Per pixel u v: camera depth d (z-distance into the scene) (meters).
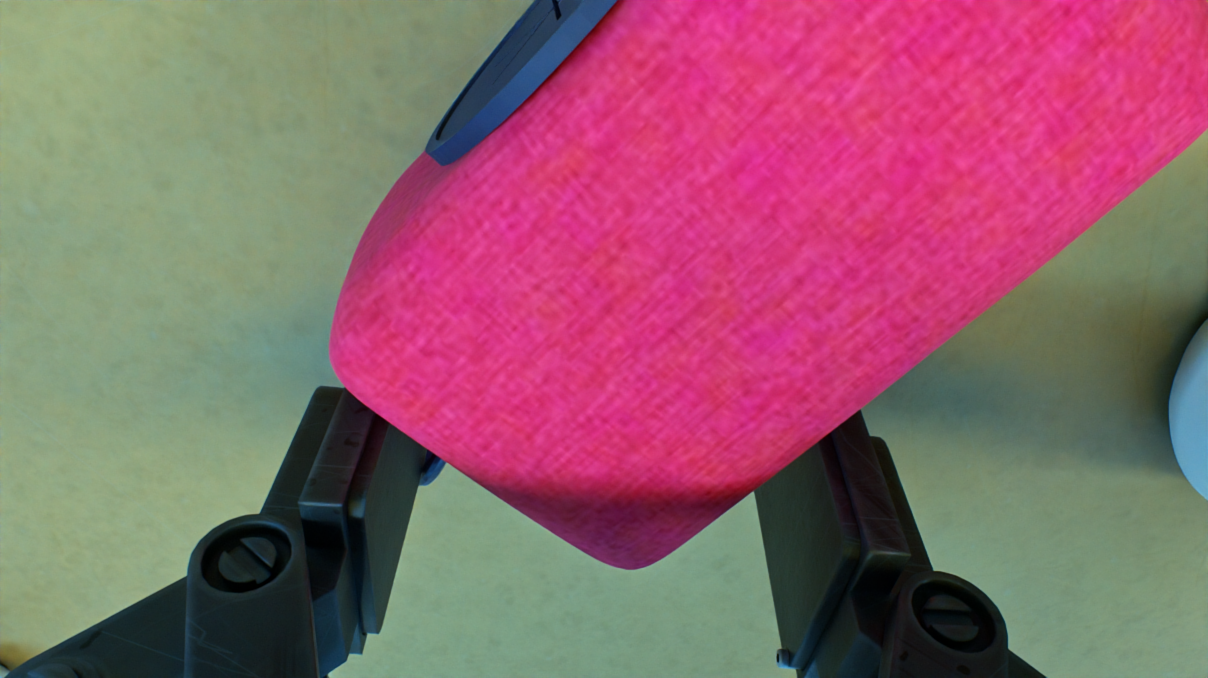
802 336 0.093
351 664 0.215
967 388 0.186
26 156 0.147
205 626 0.082
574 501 0.104
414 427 0.100
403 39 0.142
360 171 0.152
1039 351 0.182
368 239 0.107
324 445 0.099
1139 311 0.179
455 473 0.187
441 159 0.104
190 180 0.151
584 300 0.093
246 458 0.181
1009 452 0.195
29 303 0.160
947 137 0.083
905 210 0.087
